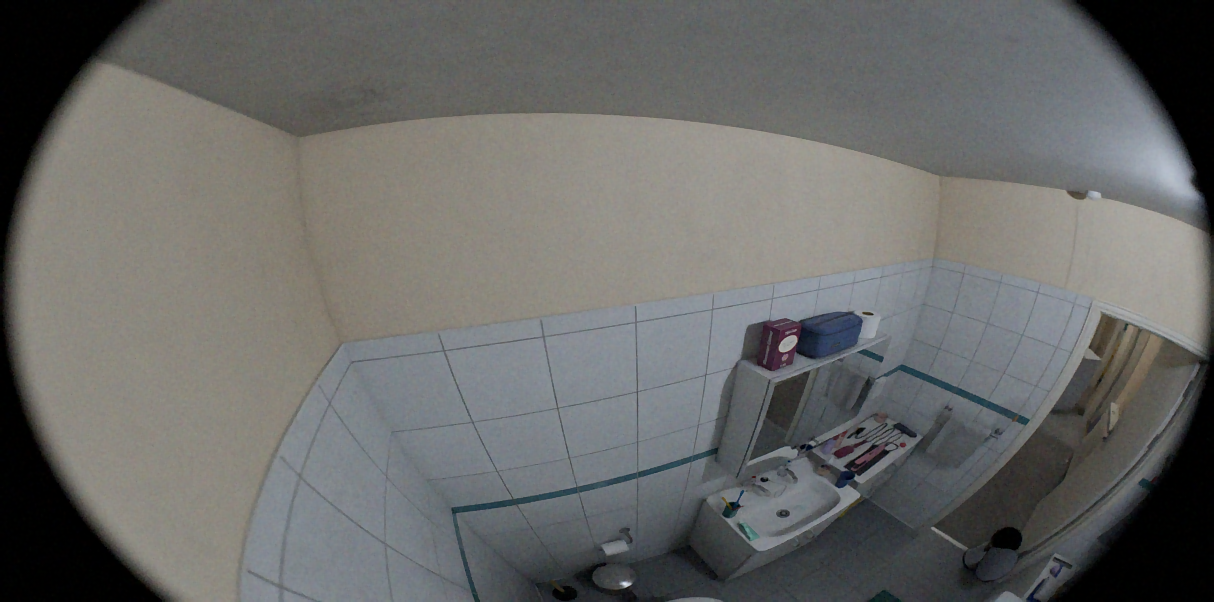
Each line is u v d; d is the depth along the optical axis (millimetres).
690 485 1188
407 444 709
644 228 733
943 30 118
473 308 667
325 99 299
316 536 216
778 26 205
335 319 571
